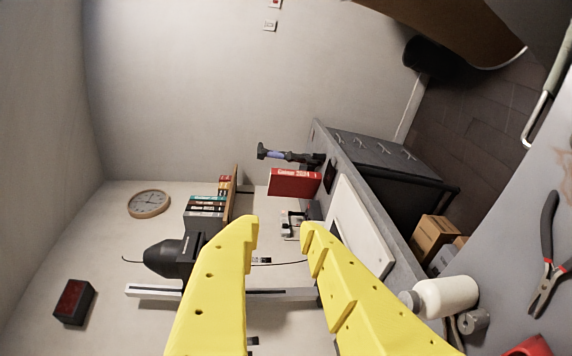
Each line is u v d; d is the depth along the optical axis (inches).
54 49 18.14
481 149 41.29
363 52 47.39
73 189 36.22
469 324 8.23
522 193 7.36
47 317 20.55
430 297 8.38
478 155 42.21
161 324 30.01
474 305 9.26
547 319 5.88
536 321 6.31
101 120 39.65
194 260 24.53
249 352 31.68
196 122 50.24
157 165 54.38
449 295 8.43
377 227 25.83
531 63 26.06
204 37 36.54
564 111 5.09
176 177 58.82
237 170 63.13
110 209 43.65
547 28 10.85
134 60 33.90
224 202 46.35
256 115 53.66
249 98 50.09
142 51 33.30
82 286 25.21
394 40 45.84
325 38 43.47
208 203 44.74
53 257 28.23
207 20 33.95
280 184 46.22
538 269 6.57
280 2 35.02
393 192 48.59
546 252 5.98
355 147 49.20
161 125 47.46
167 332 29.47
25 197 21.09
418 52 46.71
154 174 55.82
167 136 50.02
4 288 15.70
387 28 43.35
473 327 8.00
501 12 13.41
